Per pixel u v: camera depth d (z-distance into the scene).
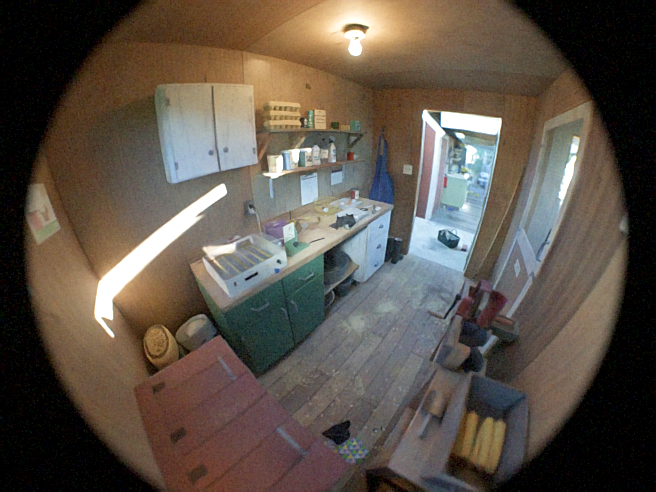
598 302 0.300
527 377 0.515
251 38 0.833
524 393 0.427
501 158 1.615
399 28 0.738
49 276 0.330
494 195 1.811
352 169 2.412
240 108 0.980
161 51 0.641
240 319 1.038
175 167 0.825
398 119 2.221
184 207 1.109
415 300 2.092
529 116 1.243
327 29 0.809
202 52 0.807
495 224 1.906
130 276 0.911
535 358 0.527
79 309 0.447
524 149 1.408
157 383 0.590
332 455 0.444
